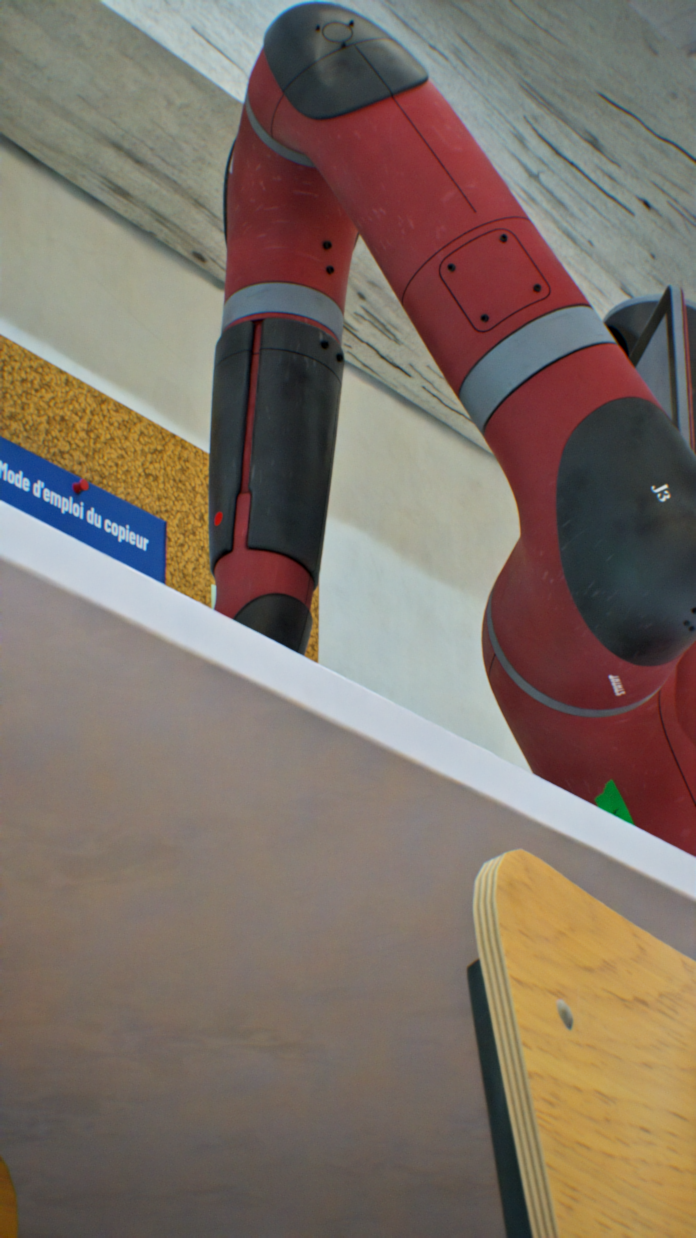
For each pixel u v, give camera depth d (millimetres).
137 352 2259
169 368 2287
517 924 732
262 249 1877
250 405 1826
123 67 2093
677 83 2969
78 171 2218
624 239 2581
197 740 1029
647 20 2956
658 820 1751
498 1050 703
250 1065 1411
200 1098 1467
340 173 1740
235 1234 1749
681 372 1819
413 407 2572
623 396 1660
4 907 1197
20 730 1022
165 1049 1387
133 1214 1702
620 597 1642
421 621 2476
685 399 1810
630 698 1758
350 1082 1438
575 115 2754
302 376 1832
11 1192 1412
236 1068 1416
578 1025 743
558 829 1114
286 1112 1491
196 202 2251
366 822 1104
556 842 1123
